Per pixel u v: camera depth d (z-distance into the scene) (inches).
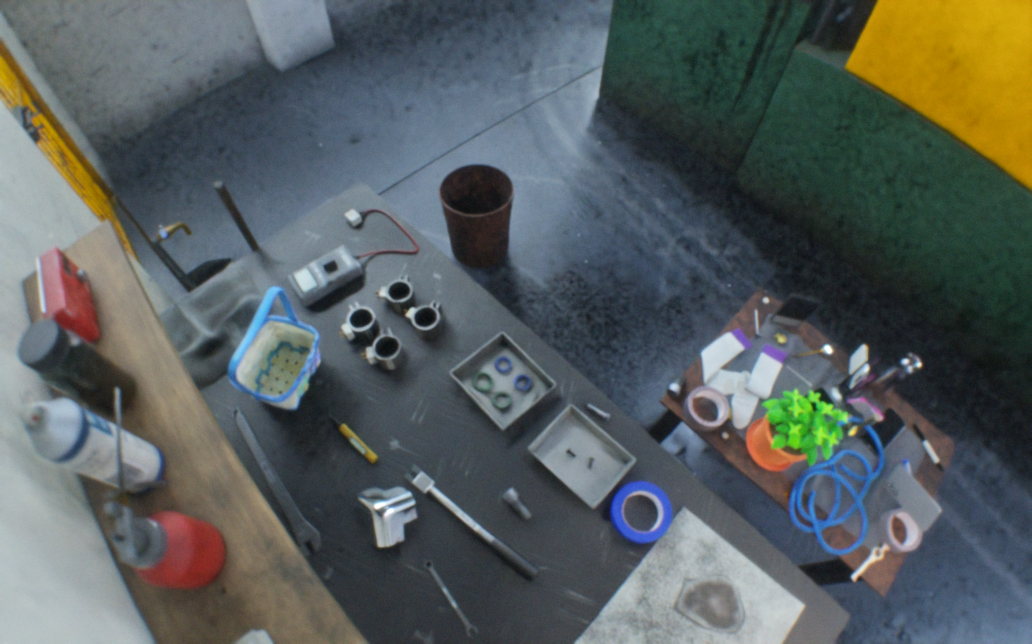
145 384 24.20
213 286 47.65
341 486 37.37
